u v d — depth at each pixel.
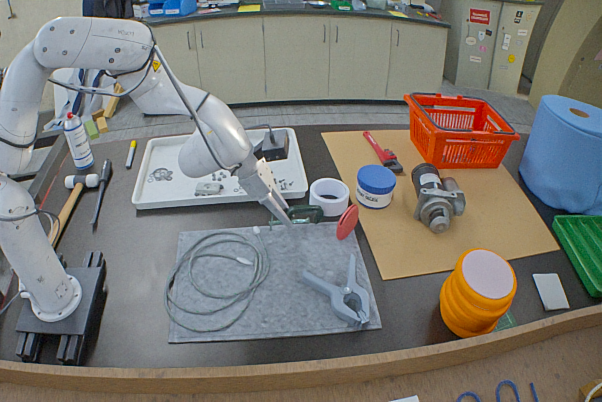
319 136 1.286
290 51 2.744
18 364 0.581
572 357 0.552
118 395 0.609
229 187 1.117
